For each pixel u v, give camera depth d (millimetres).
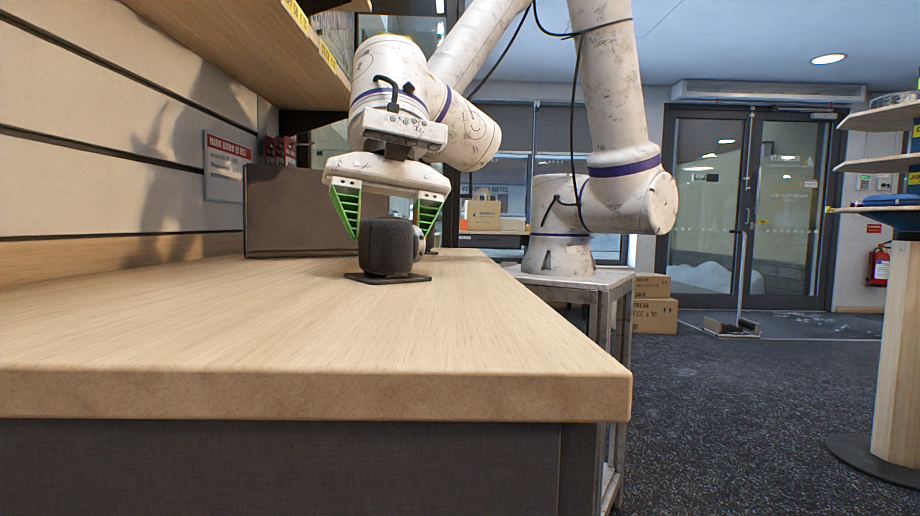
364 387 180
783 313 4504
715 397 2232
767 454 1675
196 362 183
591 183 1042
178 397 178
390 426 186
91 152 455
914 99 1419
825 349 3184
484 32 826
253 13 507
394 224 424
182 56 603
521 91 4400
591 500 197
